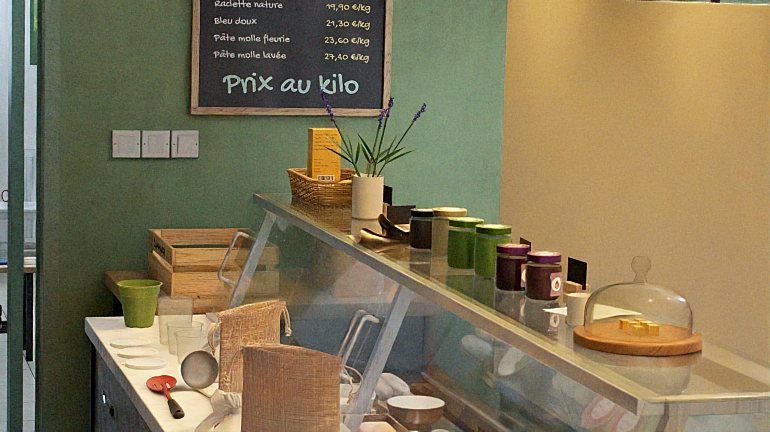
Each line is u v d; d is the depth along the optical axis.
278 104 5.426
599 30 4.059
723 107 3.473
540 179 4.420
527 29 4.501
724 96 3.469
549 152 4.361
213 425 3.333
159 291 5.006
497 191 5.676
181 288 4.885
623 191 3.935
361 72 5.488
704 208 3.554
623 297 3.938
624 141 3.928
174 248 4.875
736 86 3.421
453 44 5.572
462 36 5.577
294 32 5.412
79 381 5.368
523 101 4.532
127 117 5.309
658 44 3.757
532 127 4.471
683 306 3.648
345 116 5.501
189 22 5.326
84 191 5.301
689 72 3.616
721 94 3.481
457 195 5.639
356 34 5.469
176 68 5.333
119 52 5.278
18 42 6.710
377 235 3.807
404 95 5.547
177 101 5.346
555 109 4.321
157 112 5.333
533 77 4.463
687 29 3.624
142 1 5.279
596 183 4.080
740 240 3.408
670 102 3.702
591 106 4.106
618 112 3.959
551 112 4.346
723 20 3.471
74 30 5.233
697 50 3.581
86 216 5.312
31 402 7.579
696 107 3.586
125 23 5.273
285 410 3.083
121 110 5.302
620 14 3.945
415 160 5.584
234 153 5.416
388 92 5.509
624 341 2.701
